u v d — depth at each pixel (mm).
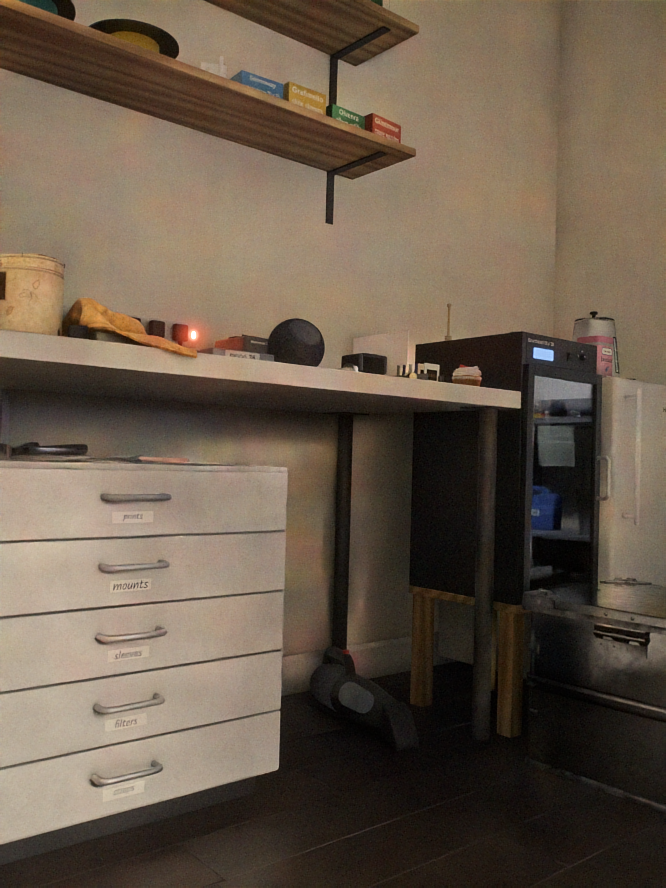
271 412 2142
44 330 1220
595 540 2037
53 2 1598
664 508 2225
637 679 1539
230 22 2060
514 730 1880
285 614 2173
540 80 2870
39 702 1209
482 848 1329
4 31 1552
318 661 2226
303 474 2210
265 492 1465
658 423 2204
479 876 1238
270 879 1213
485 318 2686
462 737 1867
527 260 2826
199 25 2003
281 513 1488
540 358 1921
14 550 1185
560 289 2903
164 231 1944
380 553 2390
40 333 1215
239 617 1431
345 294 2303
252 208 2103
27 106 1739
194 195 1995
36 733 1206
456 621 2446
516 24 2785
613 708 1566
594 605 1606
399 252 2436
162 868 1235
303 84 2207
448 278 2572
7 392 1700
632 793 1539
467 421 1995
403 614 2451
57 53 1632
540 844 1349
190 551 1369
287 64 2173
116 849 1290
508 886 1211
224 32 2048
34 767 1204
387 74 2403
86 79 1742
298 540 2200
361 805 1482
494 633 2269
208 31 2019
